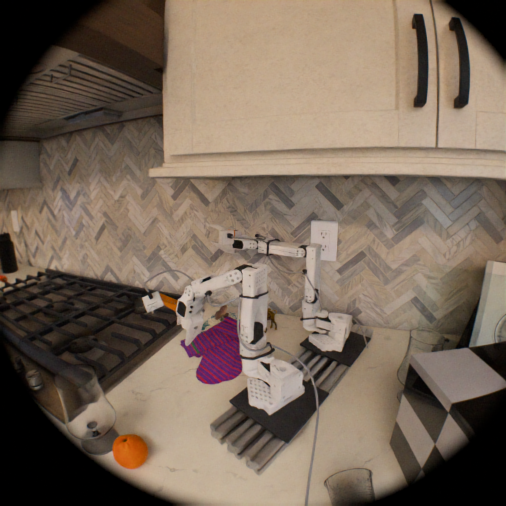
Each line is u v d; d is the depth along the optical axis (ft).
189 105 1.543
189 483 1.032
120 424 1.344
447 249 2.171
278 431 1.257
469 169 1.158
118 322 2.251
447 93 1.130
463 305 2.202
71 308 2.461
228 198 2.716
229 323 2.541
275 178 2.526
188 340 1.850
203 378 1.793
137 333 2.308
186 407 1.529
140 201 3.078
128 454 1.035
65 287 2.994
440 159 1.247
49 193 3.633
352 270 2.462
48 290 2.818
